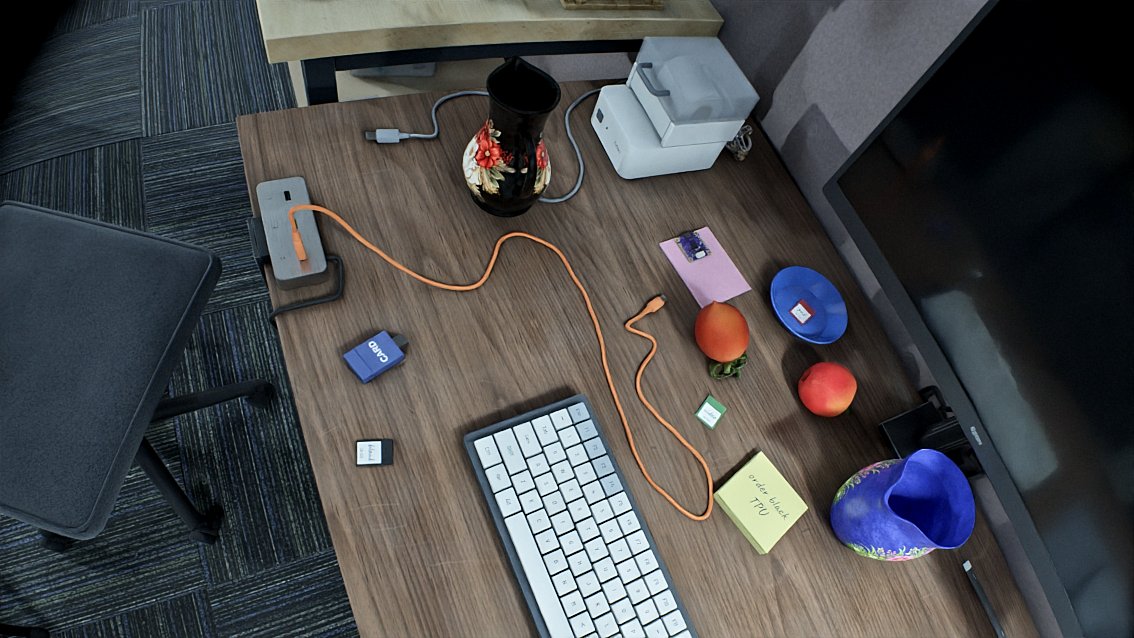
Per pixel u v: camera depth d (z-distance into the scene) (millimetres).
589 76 1233
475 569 483
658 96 621
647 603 484
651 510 544
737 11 800
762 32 771
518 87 546
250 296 1279
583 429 530
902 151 440
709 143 694
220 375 1193
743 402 620
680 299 653
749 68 816
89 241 766
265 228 532
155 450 1100
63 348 706
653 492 552
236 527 1090
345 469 486
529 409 552
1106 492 357
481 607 472
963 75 374
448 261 593
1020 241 375
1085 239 333
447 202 622
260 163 581
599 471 518
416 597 462
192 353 1194
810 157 767
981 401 437
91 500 656
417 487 496
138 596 992
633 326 621
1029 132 346
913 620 571
